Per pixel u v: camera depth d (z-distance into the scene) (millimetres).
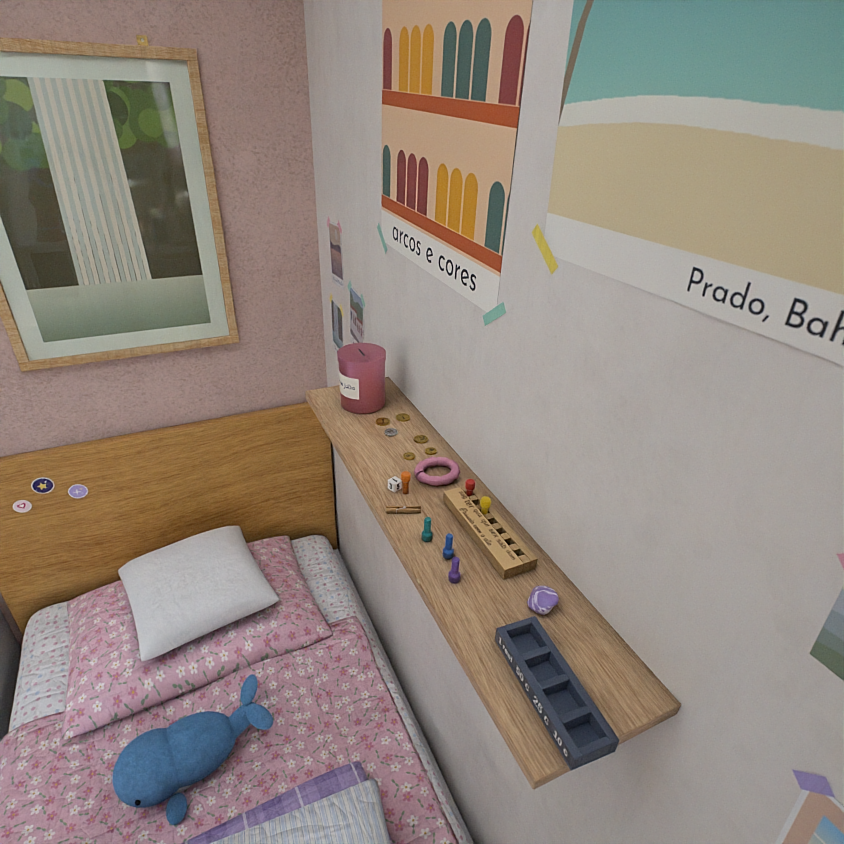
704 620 517
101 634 1395
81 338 1339
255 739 1283
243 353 1539
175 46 1156
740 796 519
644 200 486
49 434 1425
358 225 1168
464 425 895
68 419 1427
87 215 1225
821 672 422
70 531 1535
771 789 485
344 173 1185
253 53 1218
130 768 1113
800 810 461
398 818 1159
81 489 1490
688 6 414
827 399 380
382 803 1182
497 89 644
